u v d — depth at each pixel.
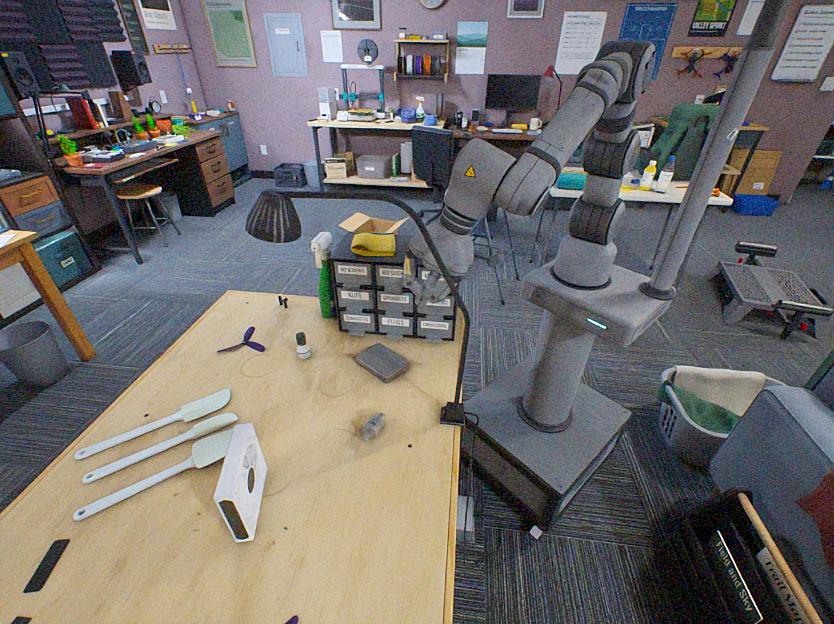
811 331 2.432
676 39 3.770
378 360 0.867
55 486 0.633
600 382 2.040
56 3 2.903
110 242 3.398
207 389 0.814
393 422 0.748
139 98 3.713
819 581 0.992
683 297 2.749
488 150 0.578
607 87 0.660
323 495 0.625
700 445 1.541
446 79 4.034
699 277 2.993
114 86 3.444
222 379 0.838
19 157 2.516
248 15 4.101
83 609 0.496
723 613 1.023
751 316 2.562
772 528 1.139
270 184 4.853
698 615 1.119
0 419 1.798
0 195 2.305
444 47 4.041
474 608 1.213
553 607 1.218
